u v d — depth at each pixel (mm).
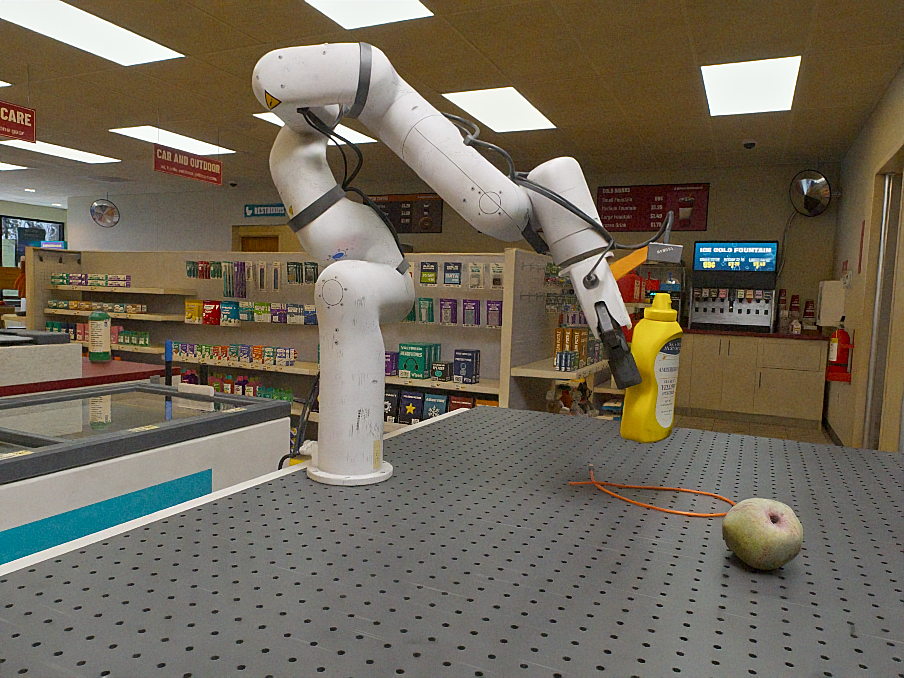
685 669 480
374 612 549
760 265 6427
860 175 5284
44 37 4053
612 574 643
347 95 858
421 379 3574
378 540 708
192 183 9610
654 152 6546
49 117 6035
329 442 920
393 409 3622
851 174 5807
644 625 543
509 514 809
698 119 5322
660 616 560
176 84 4903
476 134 884
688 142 6091
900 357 3458
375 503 832
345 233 932
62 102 5512
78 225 11543
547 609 565
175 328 4715
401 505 828
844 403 5257
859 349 4700
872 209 4601
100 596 559
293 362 4020
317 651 486
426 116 896
